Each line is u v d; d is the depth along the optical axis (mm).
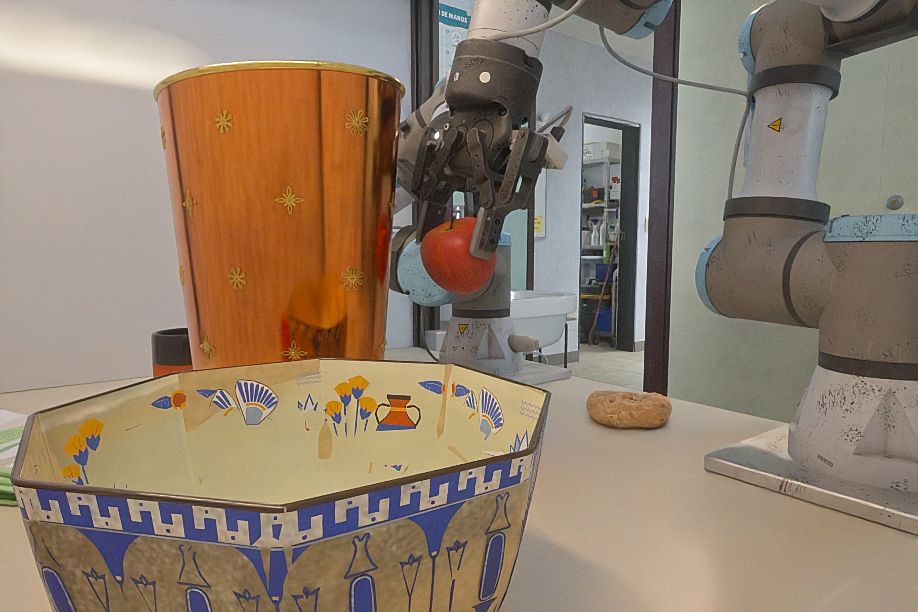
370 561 192
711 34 2391
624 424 637
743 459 512
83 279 851
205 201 457
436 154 556
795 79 557
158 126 893
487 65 467
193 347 510
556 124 4840
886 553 380
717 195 2410
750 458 514
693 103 2469
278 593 179
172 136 473
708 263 616
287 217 440
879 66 1947
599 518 429
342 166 440
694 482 496
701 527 415
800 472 482
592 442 599
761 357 2308
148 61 879
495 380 350
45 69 806
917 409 448
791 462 505
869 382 464
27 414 701
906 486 443
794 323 550
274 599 179
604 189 6758
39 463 241
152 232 899
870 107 1973
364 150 447
